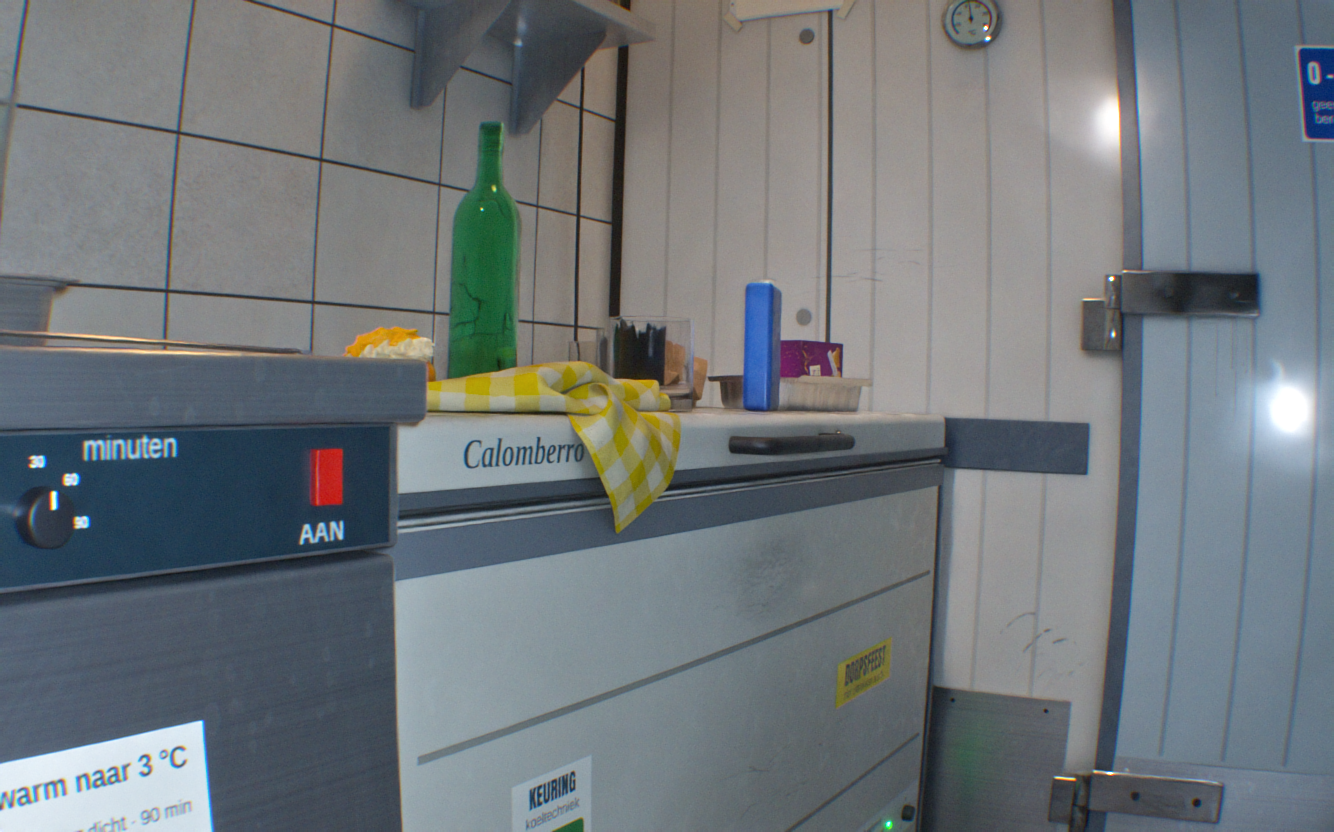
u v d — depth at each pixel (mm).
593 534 953
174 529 512
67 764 455
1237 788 1506
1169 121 1536
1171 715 1563
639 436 965
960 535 1811
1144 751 1584
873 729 1569
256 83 1385
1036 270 1732
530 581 883
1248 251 1487
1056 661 1732
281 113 1429
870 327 1879
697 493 1104
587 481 935
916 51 1814
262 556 561
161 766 503
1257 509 1495
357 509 620
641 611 1025
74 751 459
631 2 2096
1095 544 1697
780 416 1258
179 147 1290
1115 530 1680
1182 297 1530
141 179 1245
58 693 453
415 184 1670
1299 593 1462
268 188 1424
